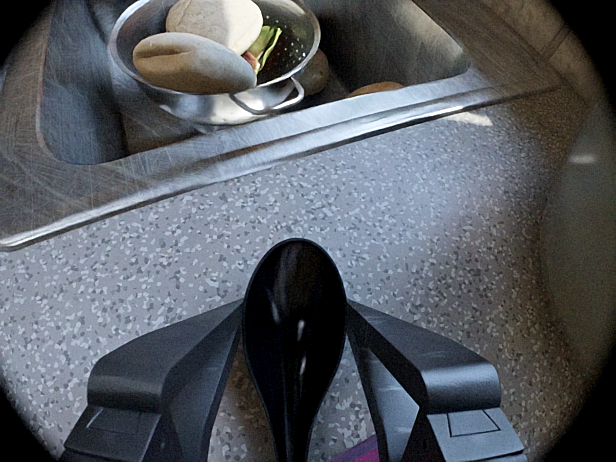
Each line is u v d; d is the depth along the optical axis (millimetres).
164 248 156
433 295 161
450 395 63
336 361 124
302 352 137
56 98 216
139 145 382
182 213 165
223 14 323
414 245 172
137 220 160
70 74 261
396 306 156
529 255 179
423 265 168
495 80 250
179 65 238
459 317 157
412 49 327
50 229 149
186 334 89
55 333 131
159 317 141
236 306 123
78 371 126
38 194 157
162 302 144
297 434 120
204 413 92
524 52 282
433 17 287
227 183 176
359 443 127
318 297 135
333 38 454
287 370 135
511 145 219
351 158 194
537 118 239
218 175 174
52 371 124
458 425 60
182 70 243
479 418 61
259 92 291
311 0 469
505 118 232
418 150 204
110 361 67
